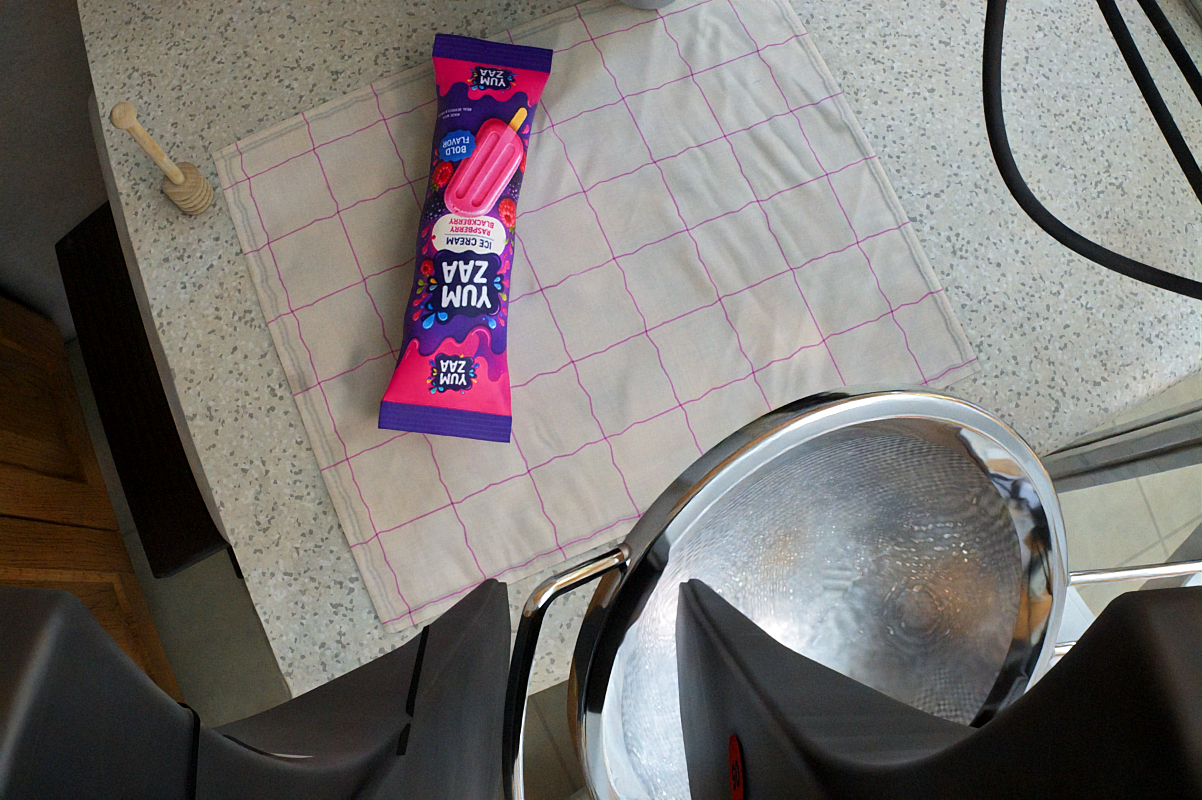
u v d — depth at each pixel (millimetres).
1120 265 300
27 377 1126
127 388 896
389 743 72
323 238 503
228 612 1359
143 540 888
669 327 500
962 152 522
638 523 130
